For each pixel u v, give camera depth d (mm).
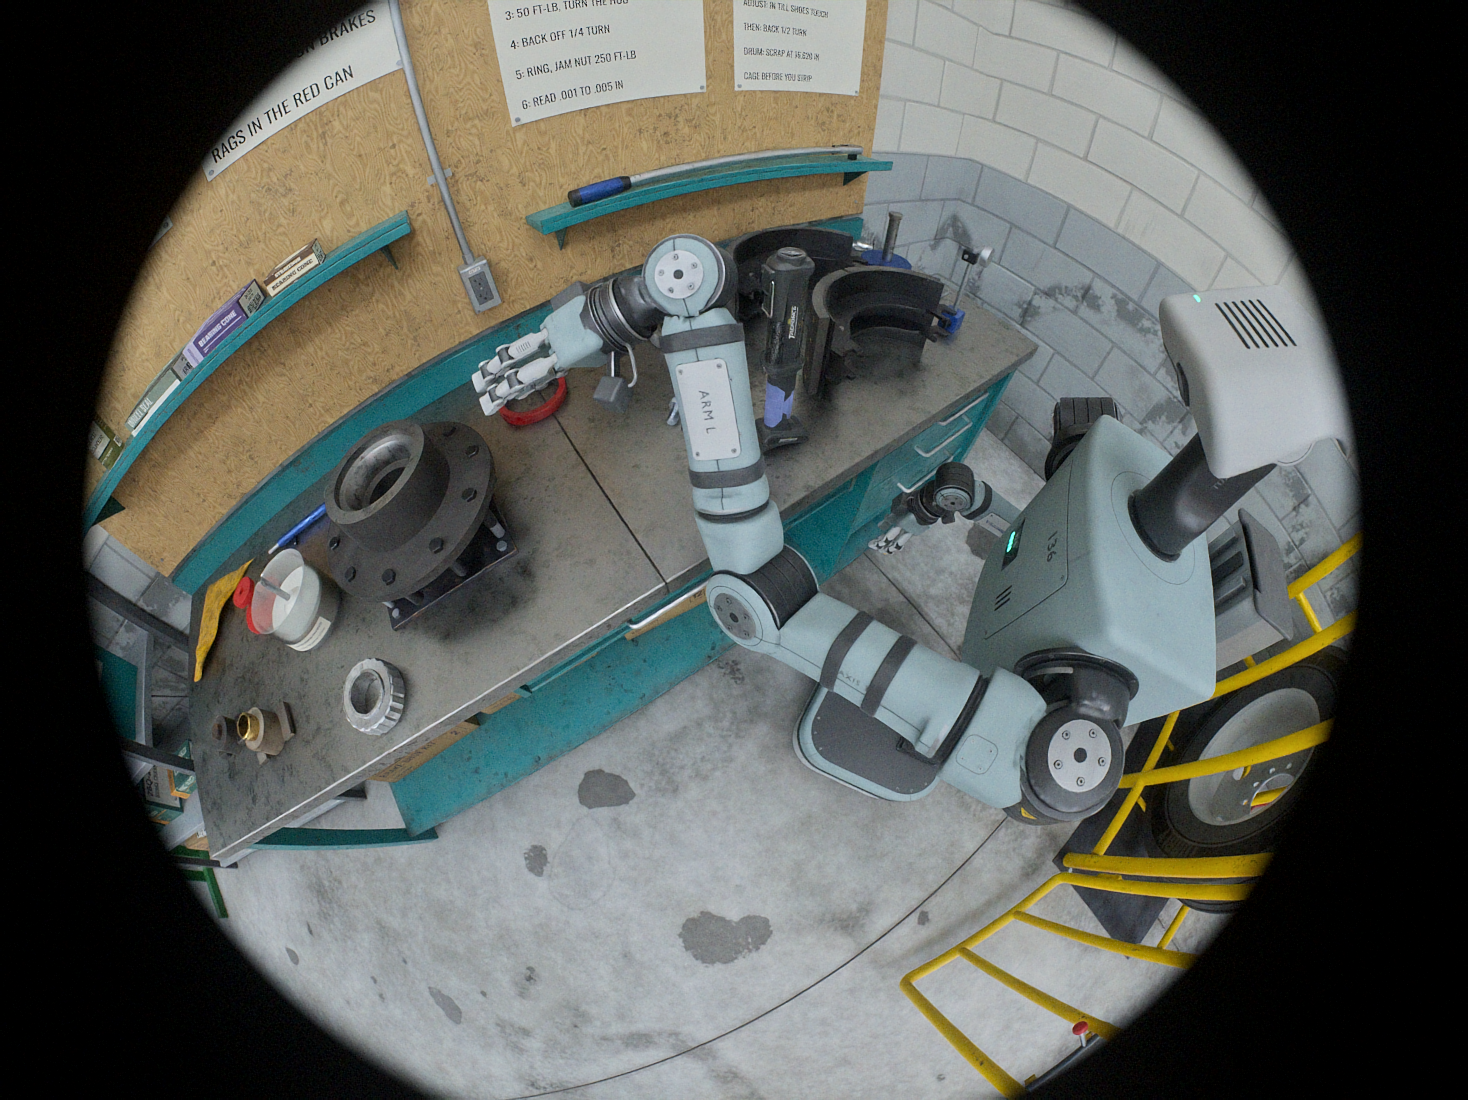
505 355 344
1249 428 118
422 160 475
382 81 304
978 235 1414
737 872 1086
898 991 812
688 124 702
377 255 554
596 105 572
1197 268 695
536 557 647
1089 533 286
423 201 538
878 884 1035
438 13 253
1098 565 266
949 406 823
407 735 495
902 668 331
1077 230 1030
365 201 461
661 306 313
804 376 821
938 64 770
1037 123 852
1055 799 219
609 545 655
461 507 552
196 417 439
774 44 589
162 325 276
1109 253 975
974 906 946
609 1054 698
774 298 495
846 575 1602
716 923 995
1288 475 652
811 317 714
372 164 417
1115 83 488
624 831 1155
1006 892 951
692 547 651
